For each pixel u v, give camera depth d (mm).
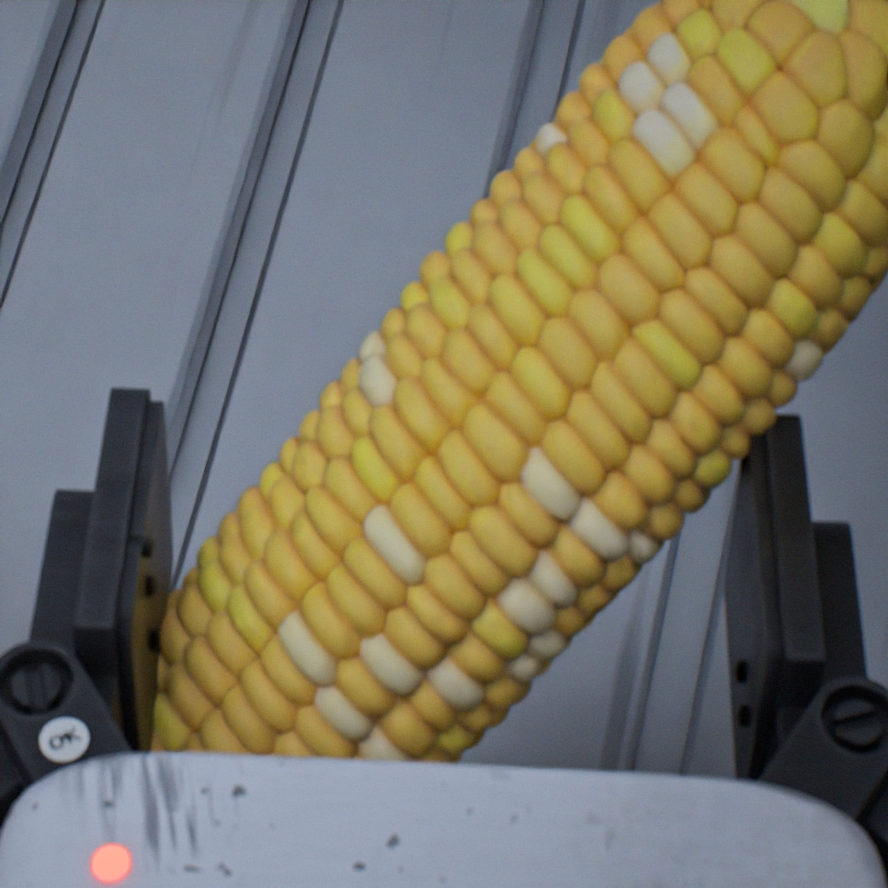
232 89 464
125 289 446
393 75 461
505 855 253
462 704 314
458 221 445
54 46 481
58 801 263
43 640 297
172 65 468
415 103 457
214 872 255
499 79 458
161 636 328
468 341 308
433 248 443
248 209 465
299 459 321
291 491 321
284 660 314
